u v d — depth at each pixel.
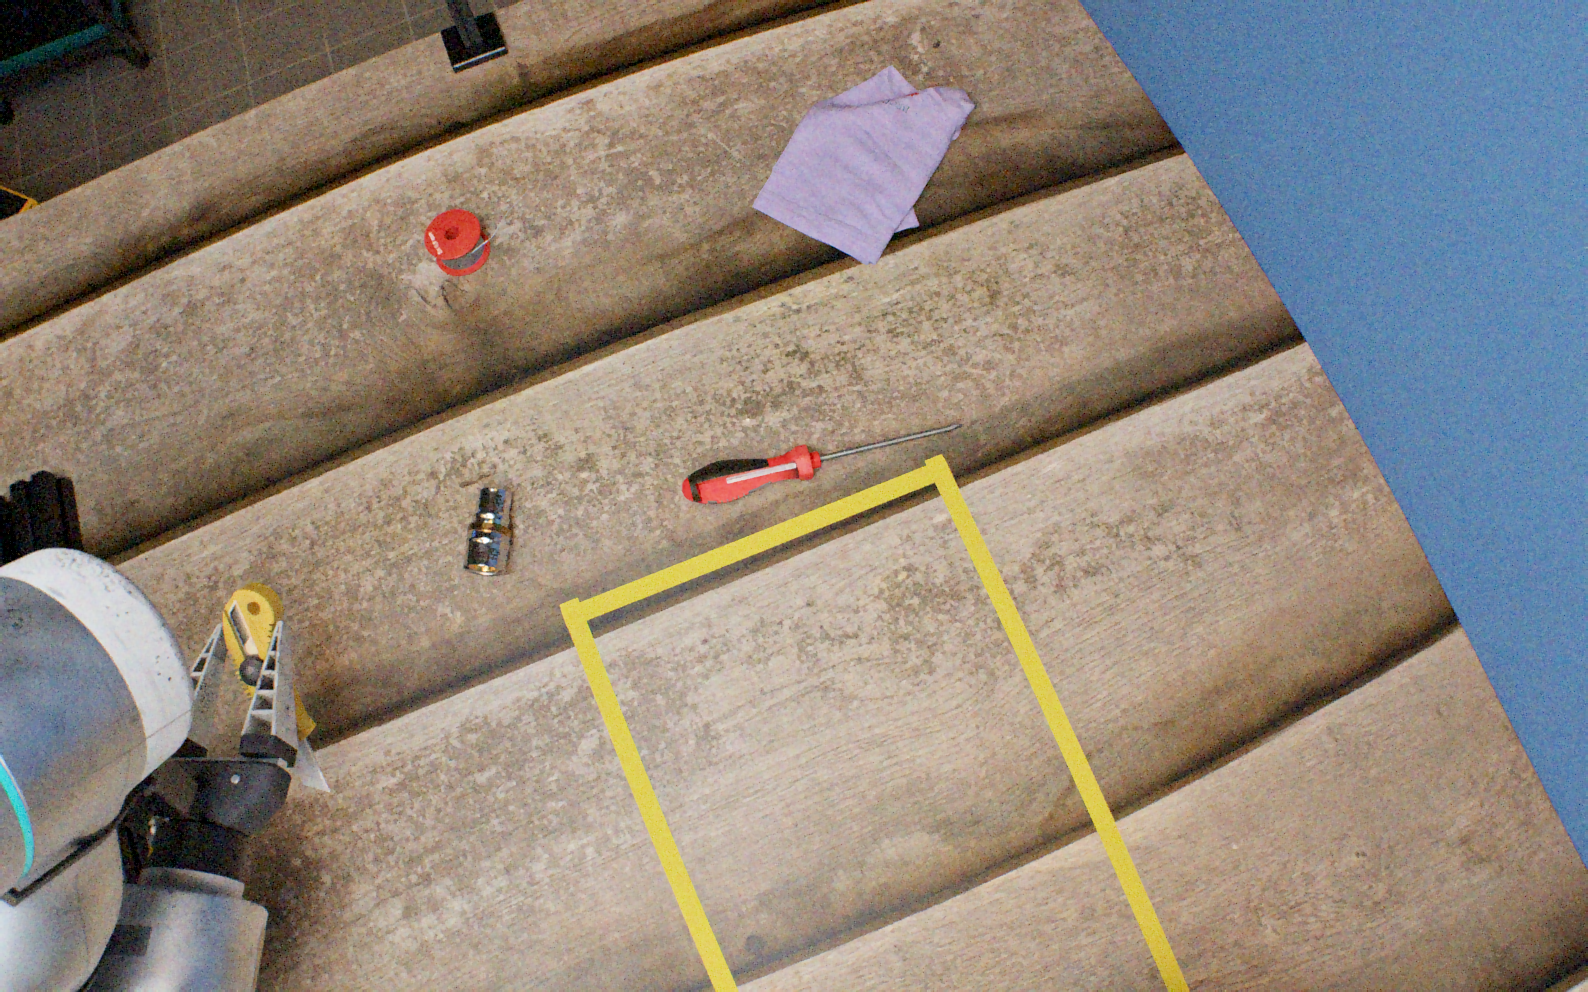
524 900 0.700
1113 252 0.853
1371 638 0.754
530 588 0.768
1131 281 0.845
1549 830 0.706
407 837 0.712
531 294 0.841
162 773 0.478
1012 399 0.813
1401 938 0.685
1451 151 0.586
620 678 0.748
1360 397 0.785
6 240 0.868
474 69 0.915
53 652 0.276
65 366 0.827
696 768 0.729
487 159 0.883
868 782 0.726
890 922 0.697
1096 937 0.692
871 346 0.826
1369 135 0.652
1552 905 0.689
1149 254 0.853
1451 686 0.741
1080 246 0.855
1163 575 0.770
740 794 0.724
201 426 0.808
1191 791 0.722
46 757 0.263
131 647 0.303
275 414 0.811
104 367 0.826
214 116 1.994
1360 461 0.798
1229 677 0.746
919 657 0.753
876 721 0.739
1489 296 0.605
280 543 0.778
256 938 0.504
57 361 0.828
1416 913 0.690
